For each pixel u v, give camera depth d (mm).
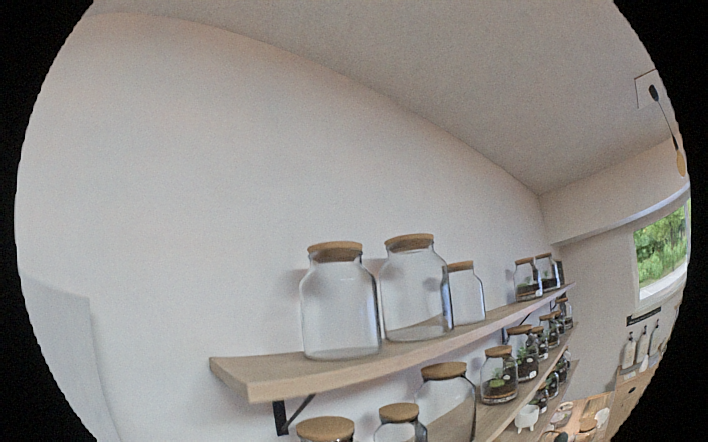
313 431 354
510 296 1181
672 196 1018
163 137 451
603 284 1825
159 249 405
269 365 361
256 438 394
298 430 357
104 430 136
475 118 1100
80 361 160
